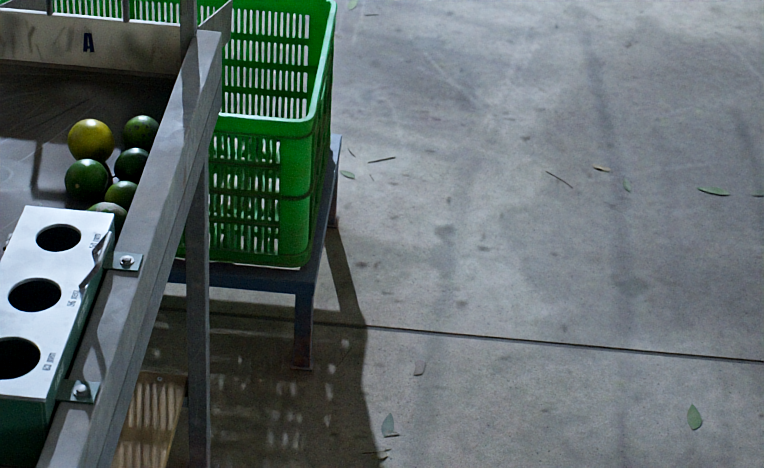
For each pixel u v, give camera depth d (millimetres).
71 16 2207
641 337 2903
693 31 3895
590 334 2901
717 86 3680
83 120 2036
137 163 1994
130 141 2044
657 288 3028
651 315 2958
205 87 2113
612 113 3550
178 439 2605
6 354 1644
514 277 3028
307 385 2736
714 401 2769
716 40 3865
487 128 3464
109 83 2216
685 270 3081
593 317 2942
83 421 1559
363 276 3000
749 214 3254
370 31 3789
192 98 2071
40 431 1561
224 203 2619
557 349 2859
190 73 2123
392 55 3701
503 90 3602
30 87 2193
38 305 1737
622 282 3037
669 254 3122
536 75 3668
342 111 3483
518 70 3681
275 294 2938
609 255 3106
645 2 4006
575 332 2903
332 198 3090
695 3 4020
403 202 3210
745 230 3206
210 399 2690
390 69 3647
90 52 2235
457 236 3126
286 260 2672
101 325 1682
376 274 3008
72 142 2018
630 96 3617
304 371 2765
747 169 3395
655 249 3132
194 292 2322
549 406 2731
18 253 1723
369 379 2759
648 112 3563
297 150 2558
